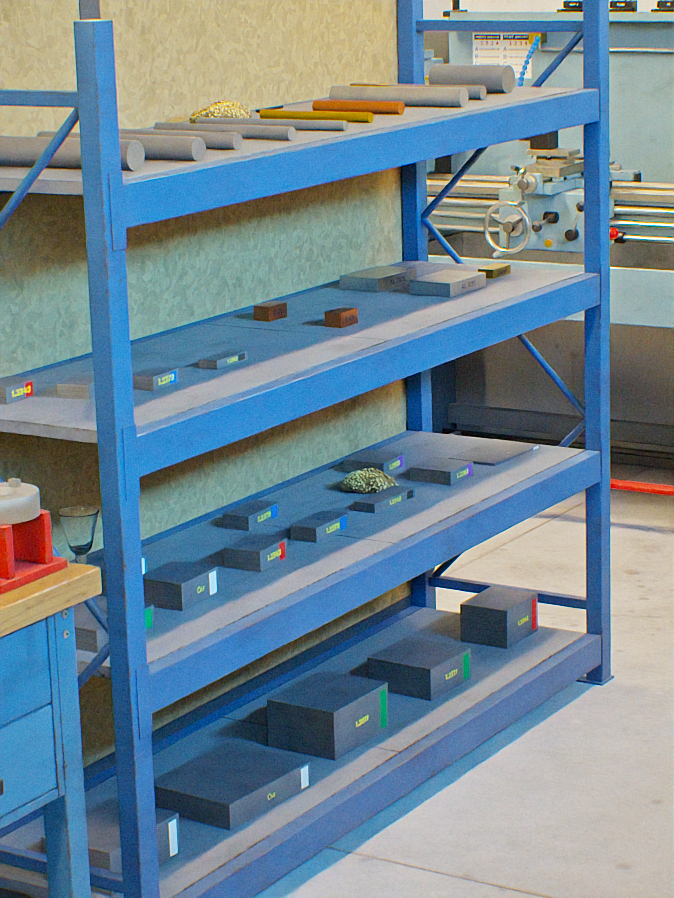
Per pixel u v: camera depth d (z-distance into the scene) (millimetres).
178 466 4604
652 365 7074
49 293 4204
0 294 4088
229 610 4046
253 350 4278
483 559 6233
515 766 4760
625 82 6739
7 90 3574
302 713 4518
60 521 4299
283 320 4568
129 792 3736
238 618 4000
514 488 4808
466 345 4523
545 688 4983
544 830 4433
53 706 3265
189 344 4355
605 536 5166
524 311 4718
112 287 3540
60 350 4248
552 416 7015
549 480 4896
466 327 4515
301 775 4343
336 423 5099
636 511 6660
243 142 4066
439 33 7218
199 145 3801
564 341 7220
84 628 3843
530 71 6897
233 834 4160
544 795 4604
